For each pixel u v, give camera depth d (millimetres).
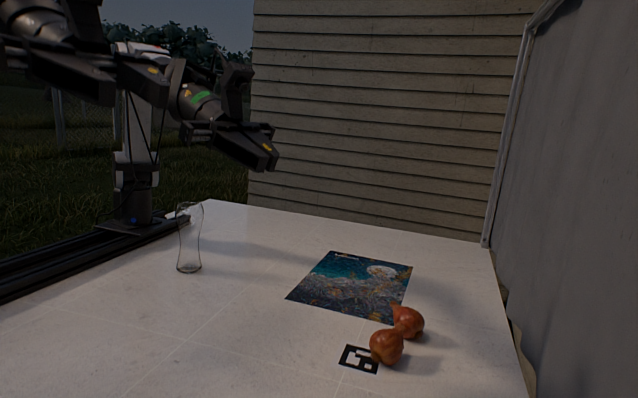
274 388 550
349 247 1094
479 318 782
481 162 2472
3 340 622
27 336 630
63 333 639
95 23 435
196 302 751
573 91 657
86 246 937
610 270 421
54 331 643
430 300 835
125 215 1001
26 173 4751
